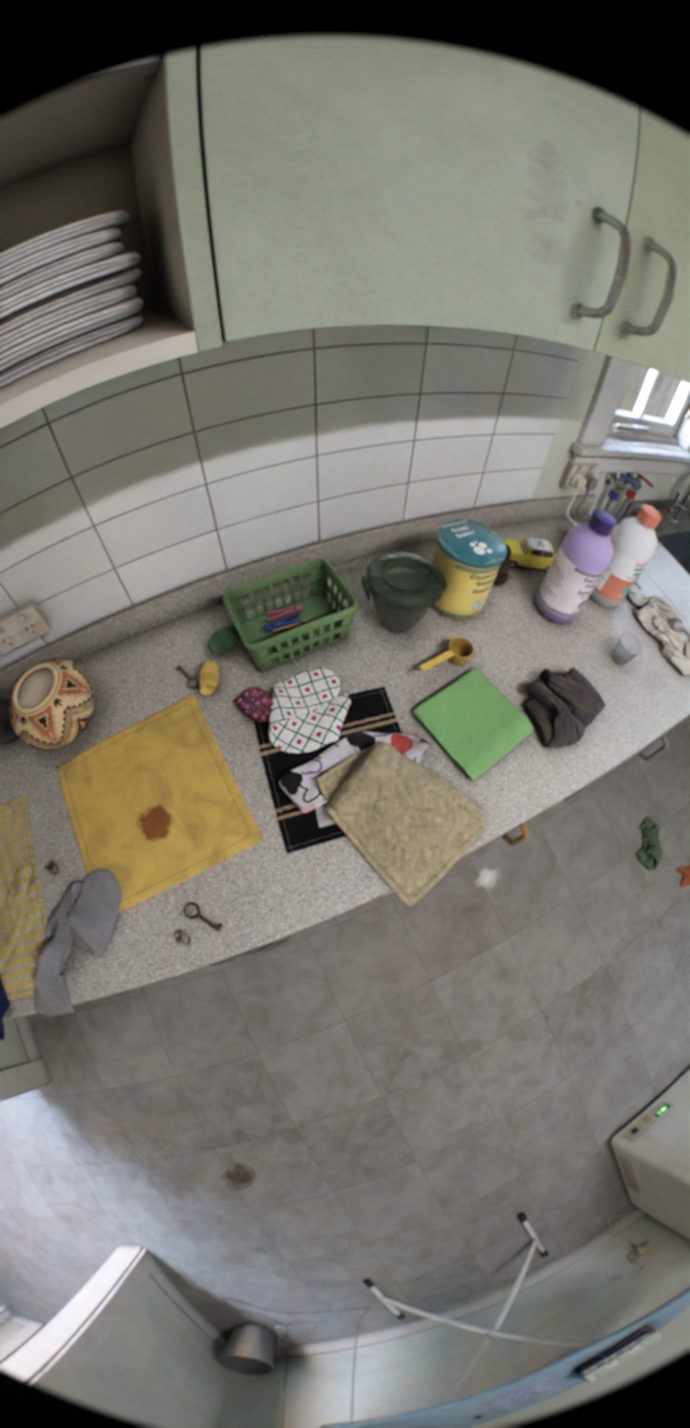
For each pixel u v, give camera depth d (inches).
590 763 27.77
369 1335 21.15
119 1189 36.70
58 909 22.94
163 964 22.55
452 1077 46.98
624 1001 49.50
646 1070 43.63
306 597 33.24
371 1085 46.96
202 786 27.13
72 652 30.73
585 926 55.26
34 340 7.20
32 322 6.73
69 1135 40.28
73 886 23.82
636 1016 48.13
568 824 62.19
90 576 26.24
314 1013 51.60
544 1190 36.24
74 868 24.83
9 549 20.99
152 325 9.12
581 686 28.94
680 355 10.77
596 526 24.63
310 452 25.21
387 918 57.15
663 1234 19.41
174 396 18.14
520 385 24.01
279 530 30.37
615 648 32.22
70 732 26.16
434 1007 51.62
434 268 7.46
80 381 7.61
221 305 7.33
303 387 20.61
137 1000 51.51
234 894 24.46
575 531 26.37
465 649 31.39
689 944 52.05
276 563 32.72
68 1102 43.05
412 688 30.28
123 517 23.67
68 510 21.19
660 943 52.83
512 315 9.34
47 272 5.35
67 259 5.32
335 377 20.58
